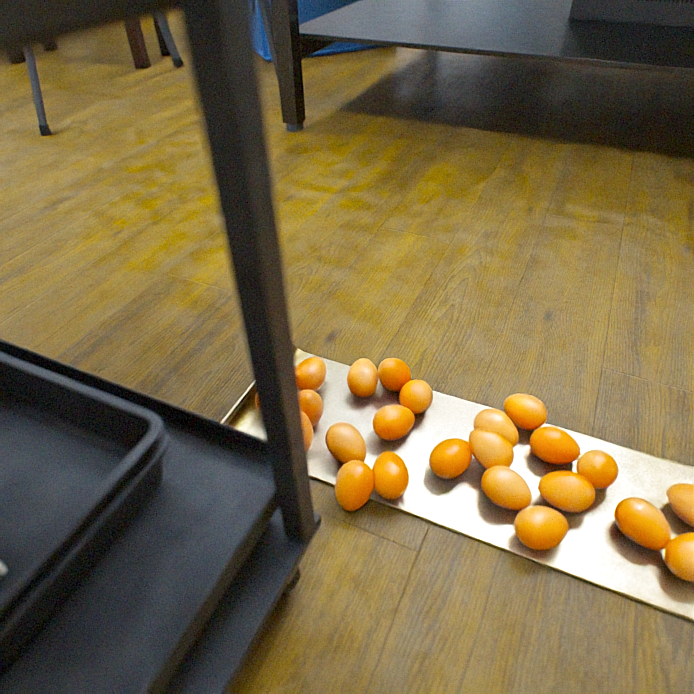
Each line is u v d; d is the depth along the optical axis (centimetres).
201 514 41.2
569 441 60.4
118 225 108.6
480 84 177.5
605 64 110.1
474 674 46.7
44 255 100.3
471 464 62.7
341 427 61.7
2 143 143.9
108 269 96.3
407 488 60.4
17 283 93.4
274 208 24.8
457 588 52.3
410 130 146.5
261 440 43.6
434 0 165.5
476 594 51.9
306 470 39.1
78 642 34.4
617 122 148.7
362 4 162.2
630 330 81.3
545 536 52.1
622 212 109.4
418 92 172.0
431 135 143.4
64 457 42.7
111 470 41.7
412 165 128.8
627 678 46.3
